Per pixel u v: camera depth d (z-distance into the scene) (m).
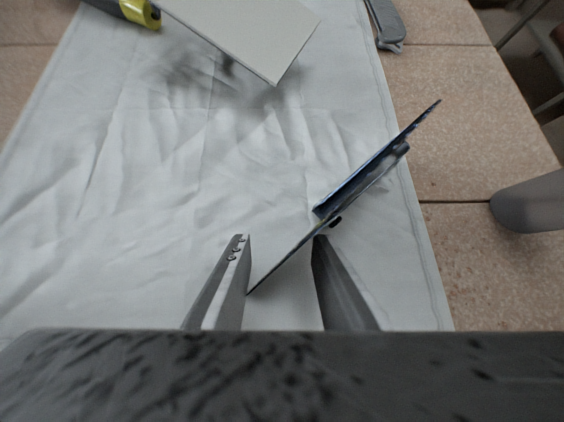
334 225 0.121
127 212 0.133
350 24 0.201
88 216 0.132
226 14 0.133
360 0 0.215
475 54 0.191
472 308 0.117
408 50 0.192
